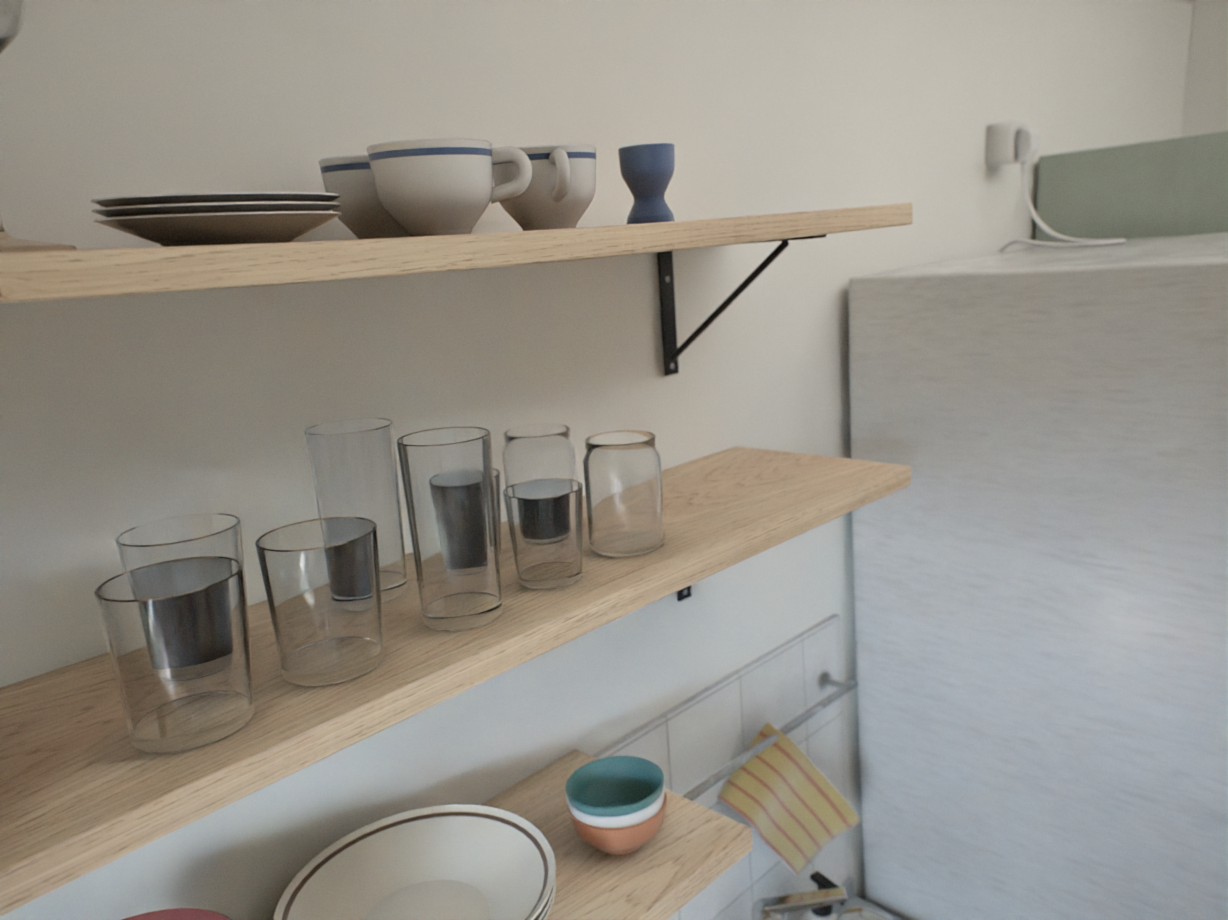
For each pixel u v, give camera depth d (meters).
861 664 1.538
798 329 1.376
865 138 1.443
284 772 0.597
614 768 0.989
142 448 0.766
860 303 1.413
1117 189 1.760
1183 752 1.251
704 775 1.303
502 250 0.672
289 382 0.842
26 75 0.696
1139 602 1.245
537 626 0.734
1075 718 1.330
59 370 0.723
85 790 0.564
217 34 0.779
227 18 0.783
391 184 0.686
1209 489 1.169
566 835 0.969
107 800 0.551
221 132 0.786
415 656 0.698
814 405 1.425
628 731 1.202
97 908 0.784
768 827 1.345
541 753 1.100
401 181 0.681
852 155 1.424
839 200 1.413
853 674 1.581
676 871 0.906
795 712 1.448
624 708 1.193
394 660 0.695
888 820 1.567
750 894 1.405
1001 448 1.318
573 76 1.035
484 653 0.697
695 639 1.280
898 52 1.478
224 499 0.814
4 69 0.687
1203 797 1.248
